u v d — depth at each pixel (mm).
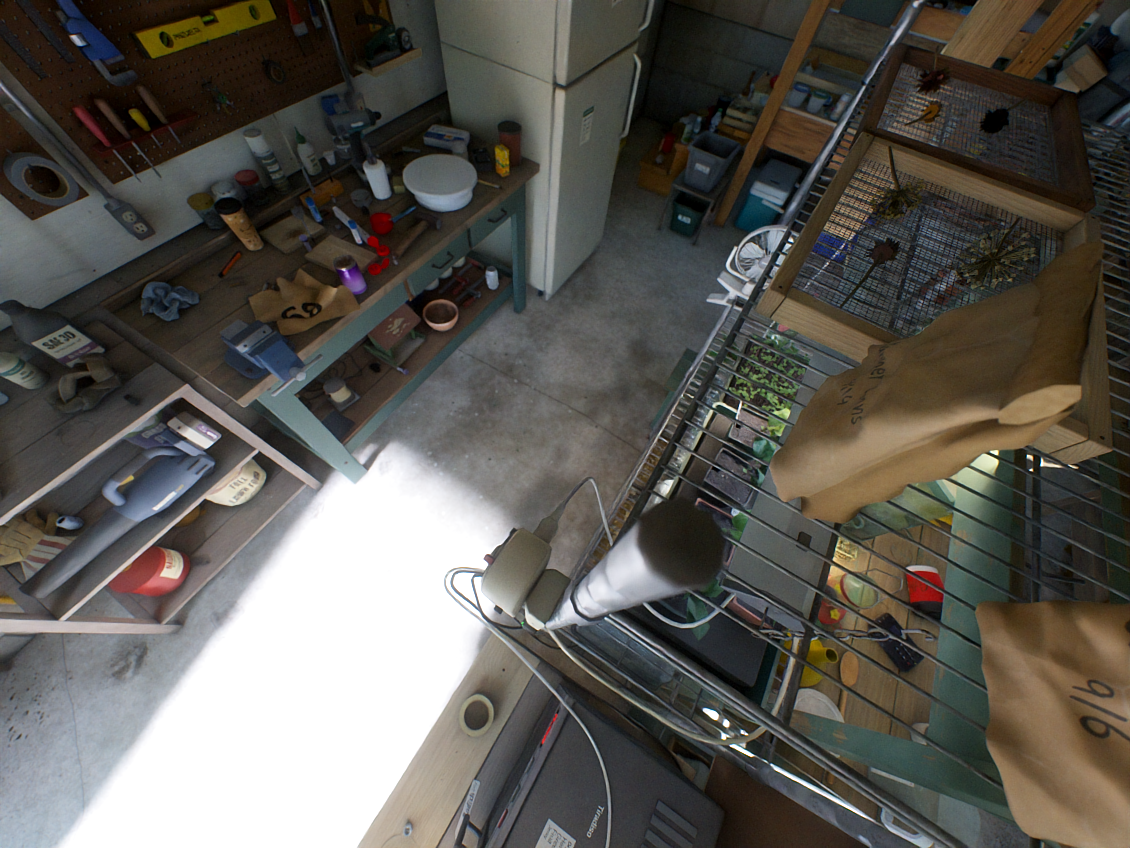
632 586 130
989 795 399
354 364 2006
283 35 1365
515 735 849
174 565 1571
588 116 1866
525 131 1837
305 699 1560
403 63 1653
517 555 353
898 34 730
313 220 1528
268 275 1401
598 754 641
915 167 526
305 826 1390
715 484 718
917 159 520
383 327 1872
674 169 3158
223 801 1405
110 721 1487
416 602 1752
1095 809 187
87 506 1370
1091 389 343
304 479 1826
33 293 1190
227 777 1436
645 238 3077
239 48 1287
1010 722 226
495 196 1714
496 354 2437
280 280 1334
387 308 1556
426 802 788
